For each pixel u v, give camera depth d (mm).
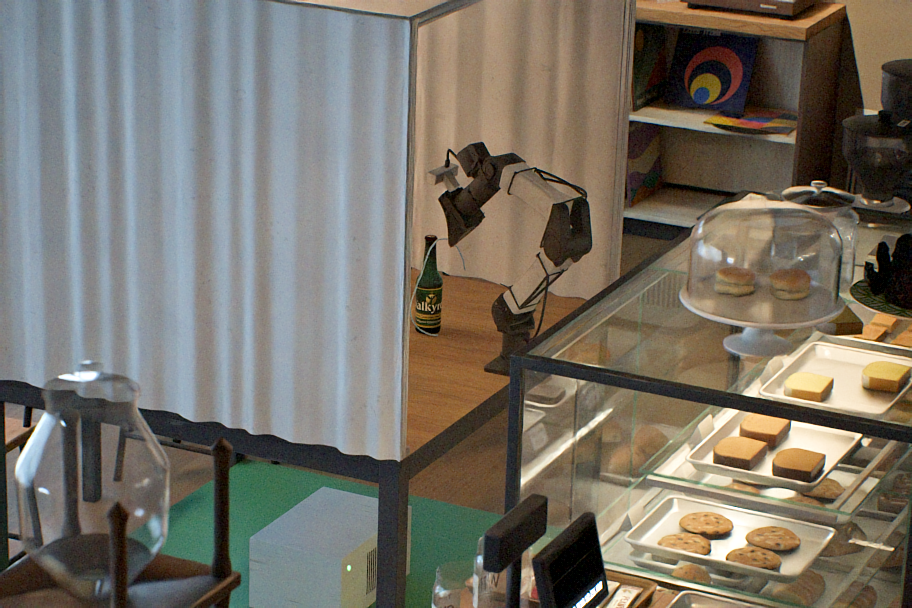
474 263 6450
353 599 5991
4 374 5699
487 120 6307
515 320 5853
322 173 5193
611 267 6231
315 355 5331
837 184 9616
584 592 3889
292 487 6727
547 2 6130
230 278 5357
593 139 6185
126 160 5398
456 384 5752
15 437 6410
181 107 5281
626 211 9600
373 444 5330
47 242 5540
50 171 5485
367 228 5180
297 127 5172
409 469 5398
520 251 6373
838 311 4541
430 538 6448
